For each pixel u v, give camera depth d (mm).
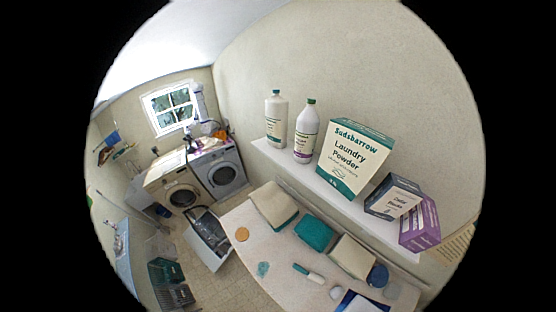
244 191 1899
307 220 616
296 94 428
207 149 1230
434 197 163
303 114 314
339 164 289
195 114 1202
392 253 347
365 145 206
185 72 880
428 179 177
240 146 1461
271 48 367
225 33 369
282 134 461
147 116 764
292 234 623
